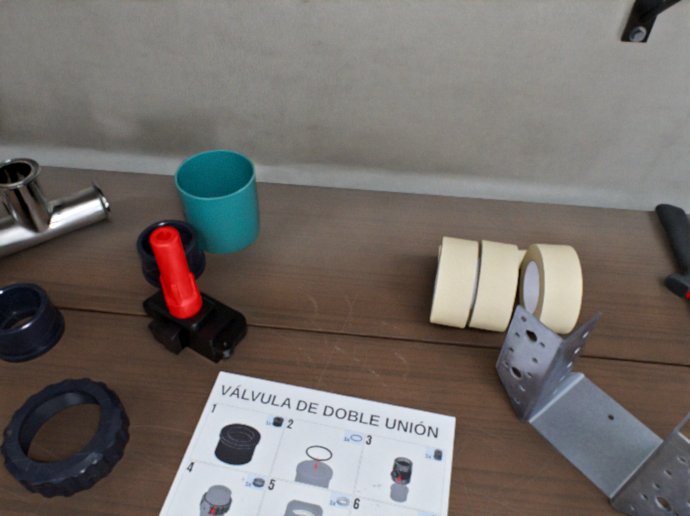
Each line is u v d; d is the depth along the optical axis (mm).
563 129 627
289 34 583
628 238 635
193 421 478
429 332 544
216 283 584
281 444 464
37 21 602
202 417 480
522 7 539
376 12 557
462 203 674
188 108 660
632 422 478
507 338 441
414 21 559
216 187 641
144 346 530
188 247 564
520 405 468
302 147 682
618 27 542
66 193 681
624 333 545
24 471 415
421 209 666
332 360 521
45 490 421
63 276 590
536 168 668
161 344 532
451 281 494
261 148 690
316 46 589
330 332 545
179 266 458
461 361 521
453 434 471
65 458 455
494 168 674
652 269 603
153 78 636
